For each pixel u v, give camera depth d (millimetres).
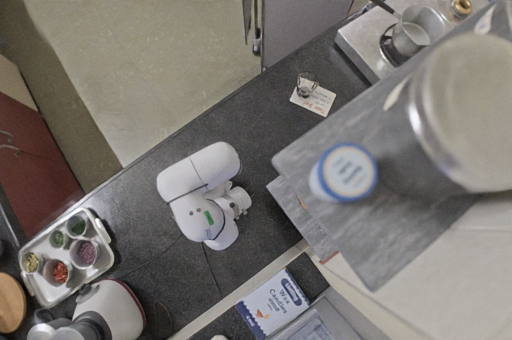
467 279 214
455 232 298
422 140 215
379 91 343
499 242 223
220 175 552
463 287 209
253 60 2004
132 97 1960
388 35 979
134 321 856
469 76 203
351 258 312
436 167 219
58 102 1957
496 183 192
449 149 195
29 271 940
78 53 2018
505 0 245
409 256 312
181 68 1994
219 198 799
